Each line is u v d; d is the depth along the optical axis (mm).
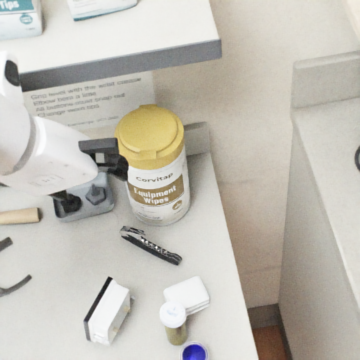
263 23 1058
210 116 1210
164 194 1103
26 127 700
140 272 1131
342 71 1145
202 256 1140
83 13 857
